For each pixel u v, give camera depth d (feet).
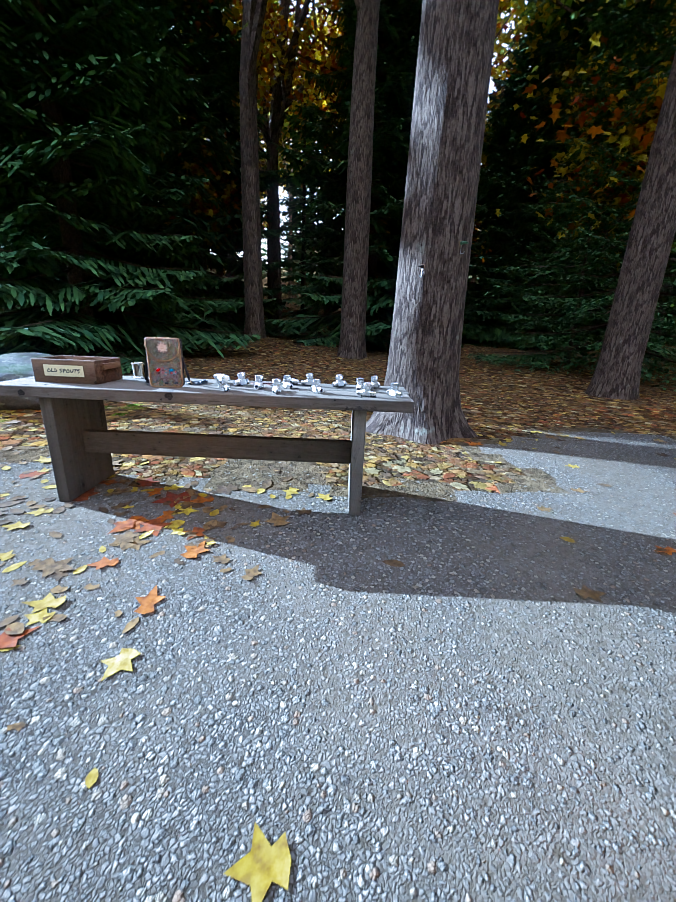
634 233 13.425
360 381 4.760
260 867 1.661
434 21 6.551
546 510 5.106
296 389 4.779
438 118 6.805
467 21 6.347
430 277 7.526
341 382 5.054
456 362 8.179
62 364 4.560
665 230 12.878
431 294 7.610
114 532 4.185
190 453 5.066
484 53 6.510
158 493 5.174
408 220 7.552
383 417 8.534
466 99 6.654
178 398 4.340
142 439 5.027
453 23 6.385
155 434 5.003
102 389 4.338
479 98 6.696
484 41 6.450
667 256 13.205
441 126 6.814
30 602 3.126
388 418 8.466
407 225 7.588
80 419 4.986
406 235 7.643
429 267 7.480
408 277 7.755
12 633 2.817
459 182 7.015
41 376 4.622
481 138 7.049
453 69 6.549
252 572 3.623
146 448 5.063
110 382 4.789
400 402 4.276
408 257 7.683
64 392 4.360
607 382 14.592
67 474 4.790
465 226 7.297
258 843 1.730
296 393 4.502
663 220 12.807
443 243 7.324
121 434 5.015
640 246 13.279
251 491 5.344
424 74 6.825
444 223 7.227
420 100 6.961
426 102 6.888
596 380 14.962
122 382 4.822
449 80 6.603
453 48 6.470
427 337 7.837
